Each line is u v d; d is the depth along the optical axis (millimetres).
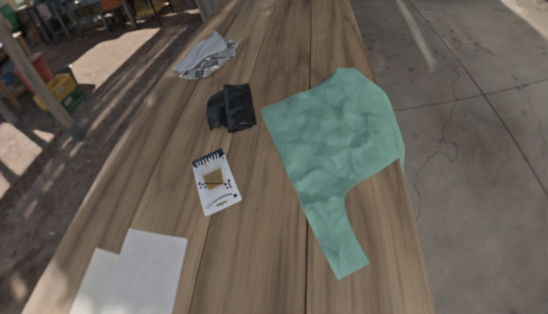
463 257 679
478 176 978
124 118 1727
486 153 1072
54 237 787
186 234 336
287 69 742
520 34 1912
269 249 314
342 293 242
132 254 289
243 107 585
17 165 1207
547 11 2173
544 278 474
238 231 344
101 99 1987
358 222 338
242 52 865
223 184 426
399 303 215
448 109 1404
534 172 877
